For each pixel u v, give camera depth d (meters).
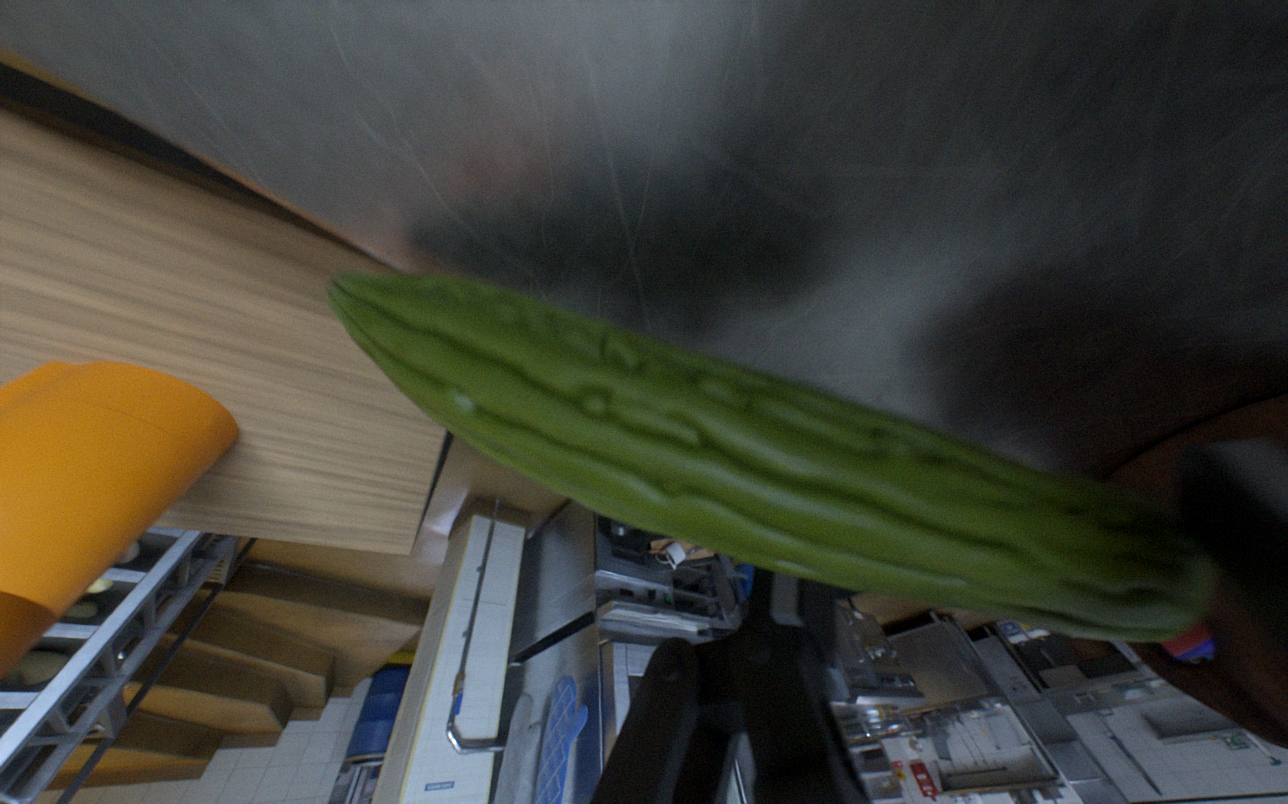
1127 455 0.204
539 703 1.285
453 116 0.075
